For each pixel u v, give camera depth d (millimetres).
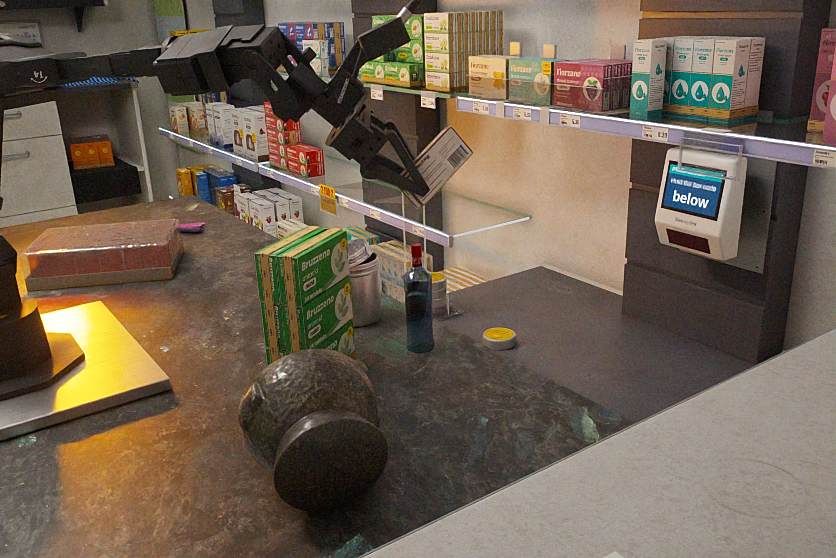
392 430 891
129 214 1855
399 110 2054
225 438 887
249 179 3053
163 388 996
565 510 465
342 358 778
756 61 1155
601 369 1321
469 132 1956
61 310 1234
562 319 1528
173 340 1150
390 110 2091
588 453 521
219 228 1713
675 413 566
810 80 1181
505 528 451
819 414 558
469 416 914
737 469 498
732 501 467
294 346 944
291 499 729
